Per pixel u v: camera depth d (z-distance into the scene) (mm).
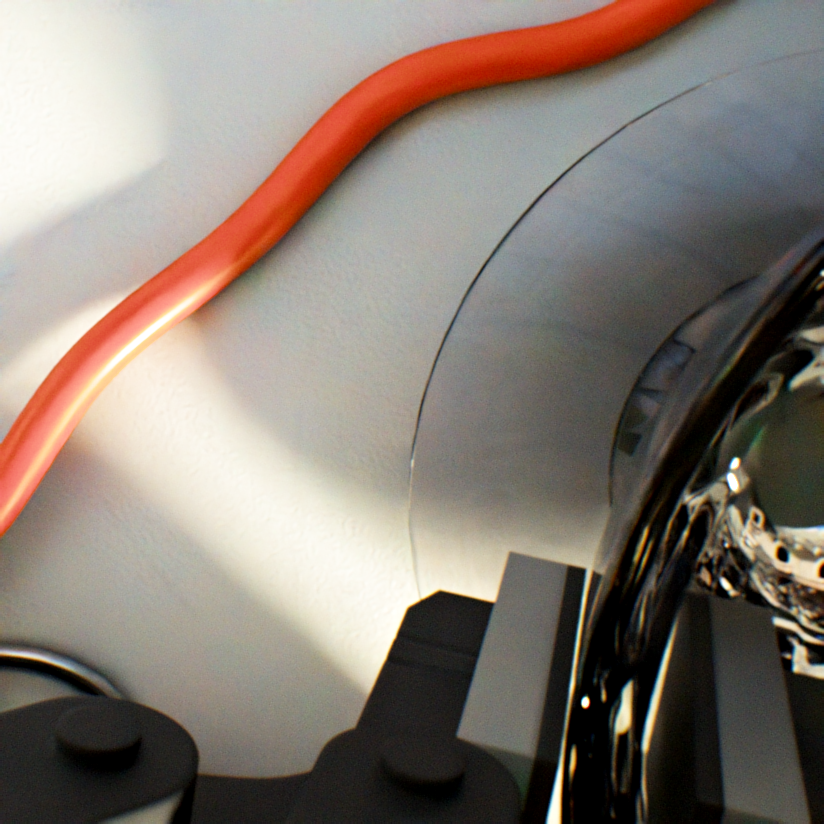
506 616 109
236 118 186
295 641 197
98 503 193
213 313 190
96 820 76
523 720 94
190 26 184
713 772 90
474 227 190
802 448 196
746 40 188
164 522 194
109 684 195
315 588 196
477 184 189
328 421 193
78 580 195
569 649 105
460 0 185
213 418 192
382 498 195
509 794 83
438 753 84
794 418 196
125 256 188
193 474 193
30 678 191
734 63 188
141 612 196
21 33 184
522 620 109
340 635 197
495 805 82
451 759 84
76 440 192
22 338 189
